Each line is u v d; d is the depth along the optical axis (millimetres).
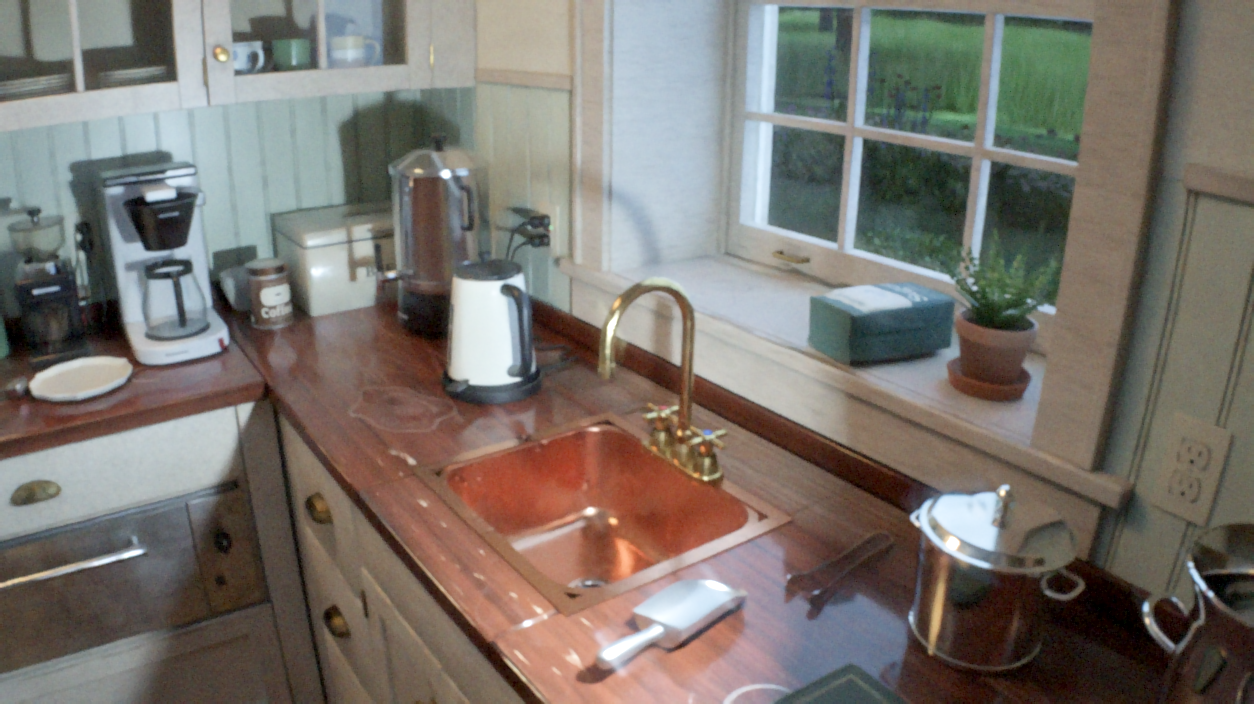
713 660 903
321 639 1805
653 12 1566
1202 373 827
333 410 1480
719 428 1432
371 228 1968
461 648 1065
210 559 1653
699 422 1453
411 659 1291
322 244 1911
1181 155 801
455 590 1014
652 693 856
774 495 1229
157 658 1638
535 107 1796
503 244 2025
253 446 1645
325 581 1625
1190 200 805
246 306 1984
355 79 1809
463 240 1744
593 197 1659
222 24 1611
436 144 1749
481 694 1044
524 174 1885
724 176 1770
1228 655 604
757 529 1140
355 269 1975
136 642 1609
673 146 1686
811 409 1305
